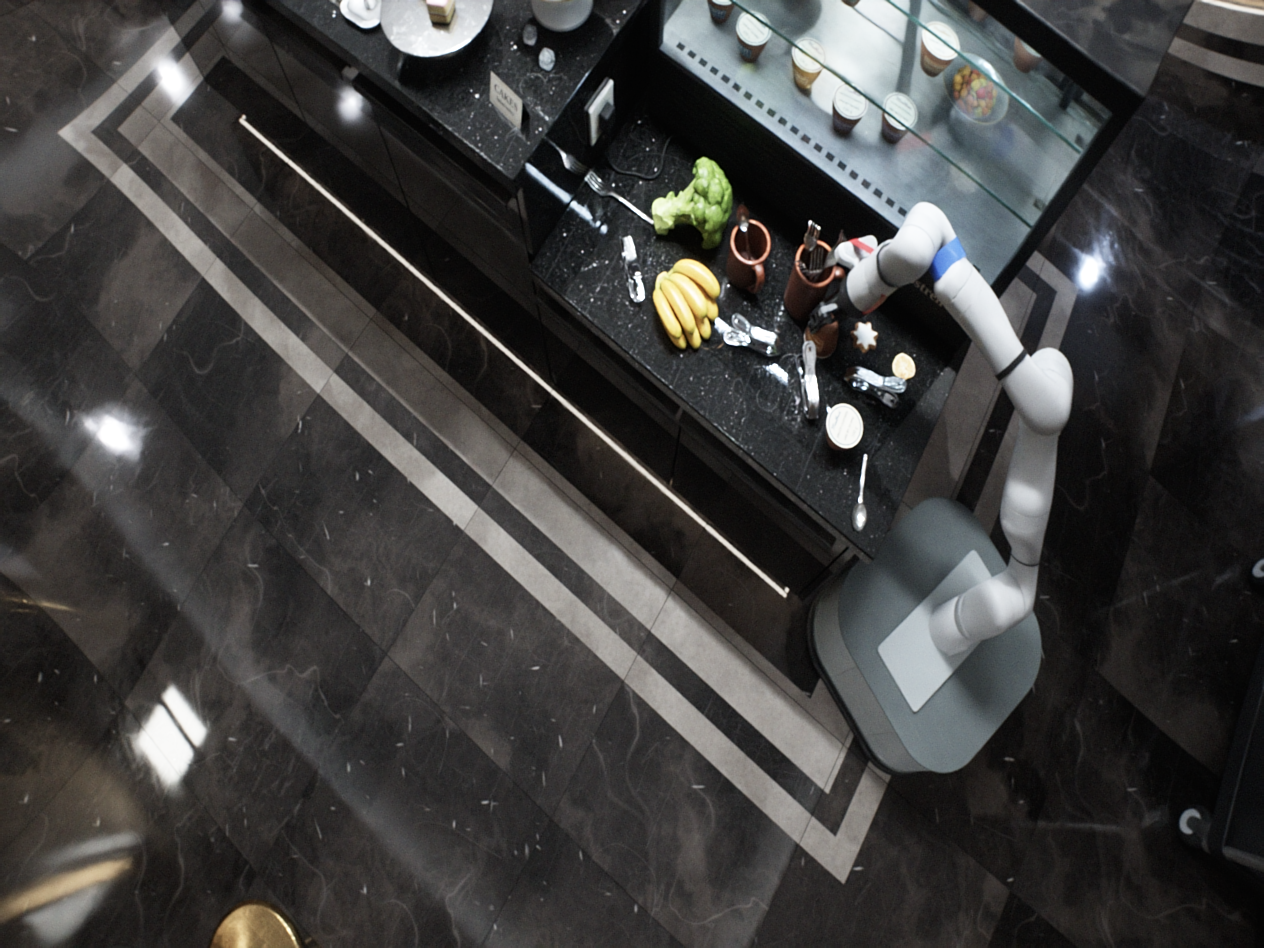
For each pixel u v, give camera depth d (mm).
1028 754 1930
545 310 1702
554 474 2098
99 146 2362
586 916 1798
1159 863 1856
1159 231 2414
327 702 1912
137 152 2360
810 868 1844
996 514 2110
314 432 2108
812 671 1975
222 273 2238
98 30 2490
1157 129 2538
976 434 2175
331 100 1676
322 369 2161
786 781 1899
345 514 2047
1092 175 2462
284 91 1851
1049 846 1864
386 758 1881
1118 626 2031
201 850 1791
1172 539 2107
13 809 1807
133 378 2136
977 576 1741
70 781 1823
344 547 2023
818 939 1798
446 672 1943
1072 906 1822
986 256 1364
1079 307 2309
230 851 1796
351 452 2096
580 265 1528
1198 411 2229
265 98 2002
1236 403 2242
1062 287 2326
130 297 2210
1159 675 1994
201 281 2229
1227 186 2475
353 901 1783
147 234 2273
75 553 1984
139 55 2472
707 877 1832
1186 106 2570
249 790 1841
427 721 1909
